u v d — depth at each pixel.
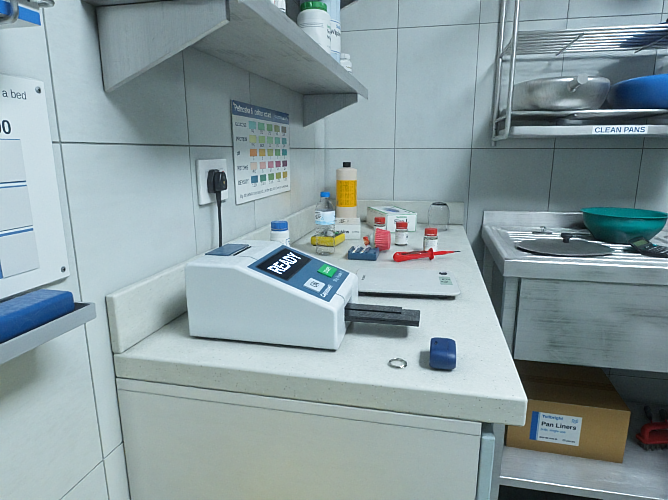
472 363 0.615
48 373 0.541
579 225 1.685
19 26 0.419
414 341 0.687
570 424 1.437
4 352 0.391
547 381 1.566
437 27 1.657
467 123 1.707
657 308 1.153
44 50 0.514
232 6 0.587
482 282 0.995
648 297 1.152
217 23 0.553
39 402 0.530
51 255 0.527
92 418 0.617
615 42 1.409
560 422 1.444
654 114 1.357
